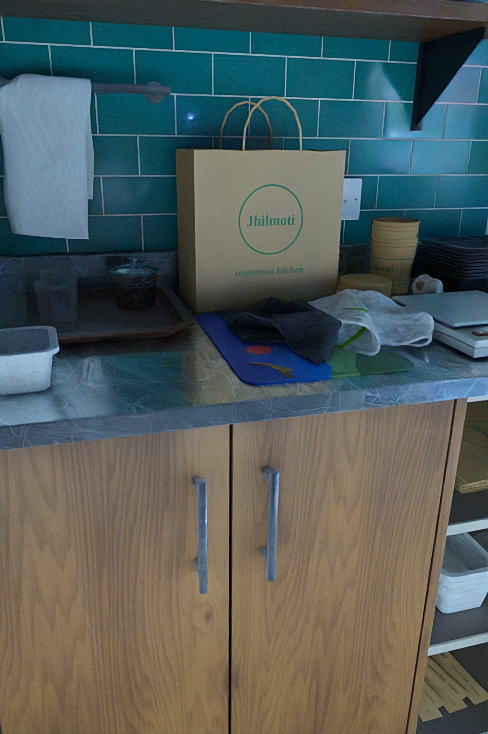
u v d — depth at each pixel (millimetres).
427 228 1401
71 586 780
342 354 880
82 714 858
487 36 1171
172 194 1218
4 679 801
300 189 1073
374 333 897
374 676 1001
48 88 1025
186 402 720
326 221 1111
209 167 1013
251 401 728
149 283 1085
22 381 729
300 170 1062
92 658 829
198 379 789
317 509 847
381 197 1343
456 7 1008
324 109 1242
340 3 956
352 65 1227
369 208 1345
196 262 1063
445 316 943
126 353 882
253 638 898
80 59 1092
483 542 1308
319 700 985
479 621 1091
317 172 1073
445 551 1211
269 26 1097
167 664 869
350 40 1209
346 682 988
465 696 1237
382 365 839
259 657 915
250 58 1170
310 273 1137
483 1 1255
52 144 1051
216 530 812
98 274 1199
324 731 1015
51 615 787
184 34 1124
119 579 796
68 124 1050
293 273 1126
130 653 844
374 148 1300
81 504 743
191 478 773
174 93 1156
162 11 980
